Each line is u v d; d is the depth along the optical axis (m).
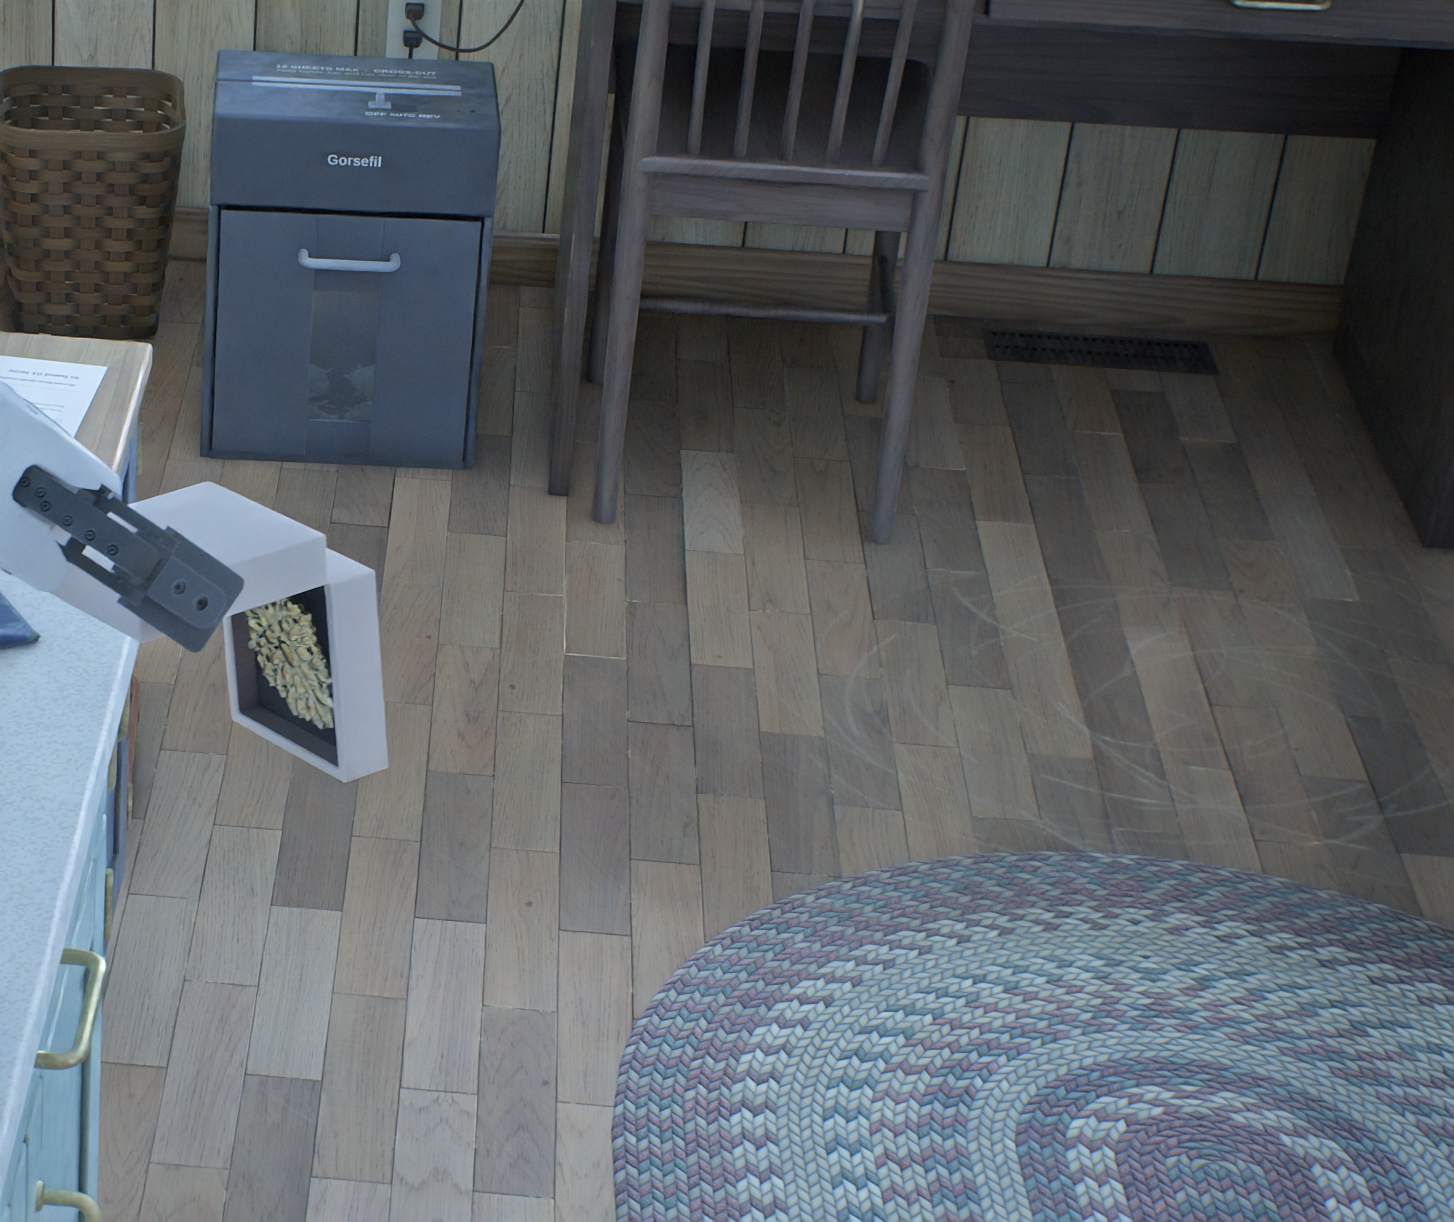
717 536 4.091
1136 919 3.386
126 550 1.115
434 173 4.028
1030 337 4.672
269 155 4.019
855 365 4.553
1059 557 4.082
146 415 4.318
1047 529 4.146
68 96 4.570
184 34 4.623
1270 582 4.048
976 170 4.625
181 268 4.744
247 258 4.083
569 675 3.774
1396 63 4.457
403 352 4.139
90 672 1.903
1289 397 4.518
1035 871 3.455
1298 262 4.652
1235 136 4.576
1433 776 3.668
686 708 3.721
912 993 3.253
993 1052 3.175
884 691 3.776
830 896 3.395
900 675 3.809
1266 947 3.354
